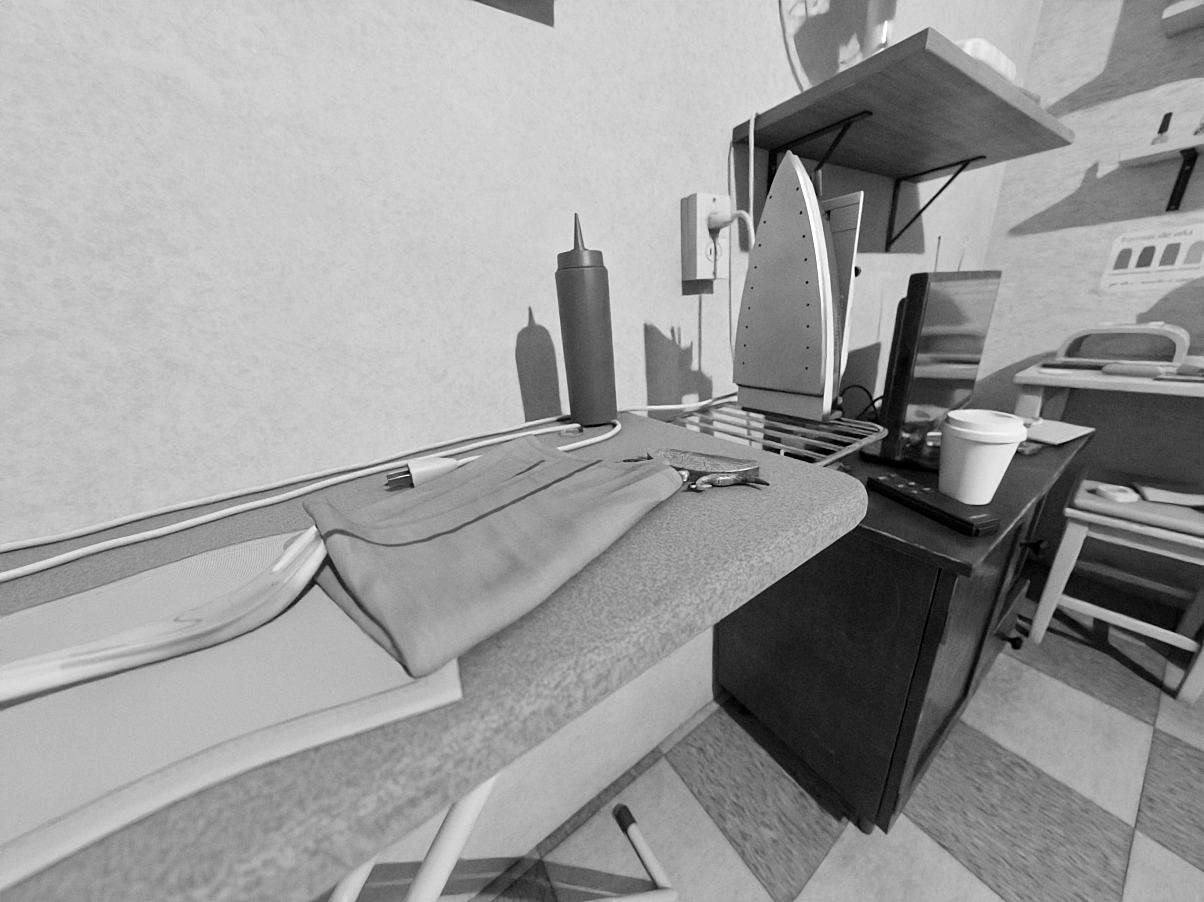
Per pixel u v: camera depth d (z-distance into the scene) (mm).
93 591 200
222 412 353
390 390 423
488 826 661
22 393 290
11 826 103
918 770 684
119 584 205
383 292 398
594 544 191
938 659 526
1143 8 953
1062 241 1147
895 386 572
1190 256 984
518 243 459
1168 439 1081
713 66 547
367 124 360
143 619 177
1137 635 1070
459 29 380
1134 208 1034
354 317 389
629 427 408
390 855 566
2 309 276
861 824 720
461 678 137
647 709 839
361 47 345
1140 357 992
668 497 253
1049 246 1170
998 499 569
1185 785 755
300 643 156
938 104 524
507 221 447
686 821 760
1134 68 983
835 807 763
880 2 574
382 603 146
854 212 380
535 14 413
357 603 165
